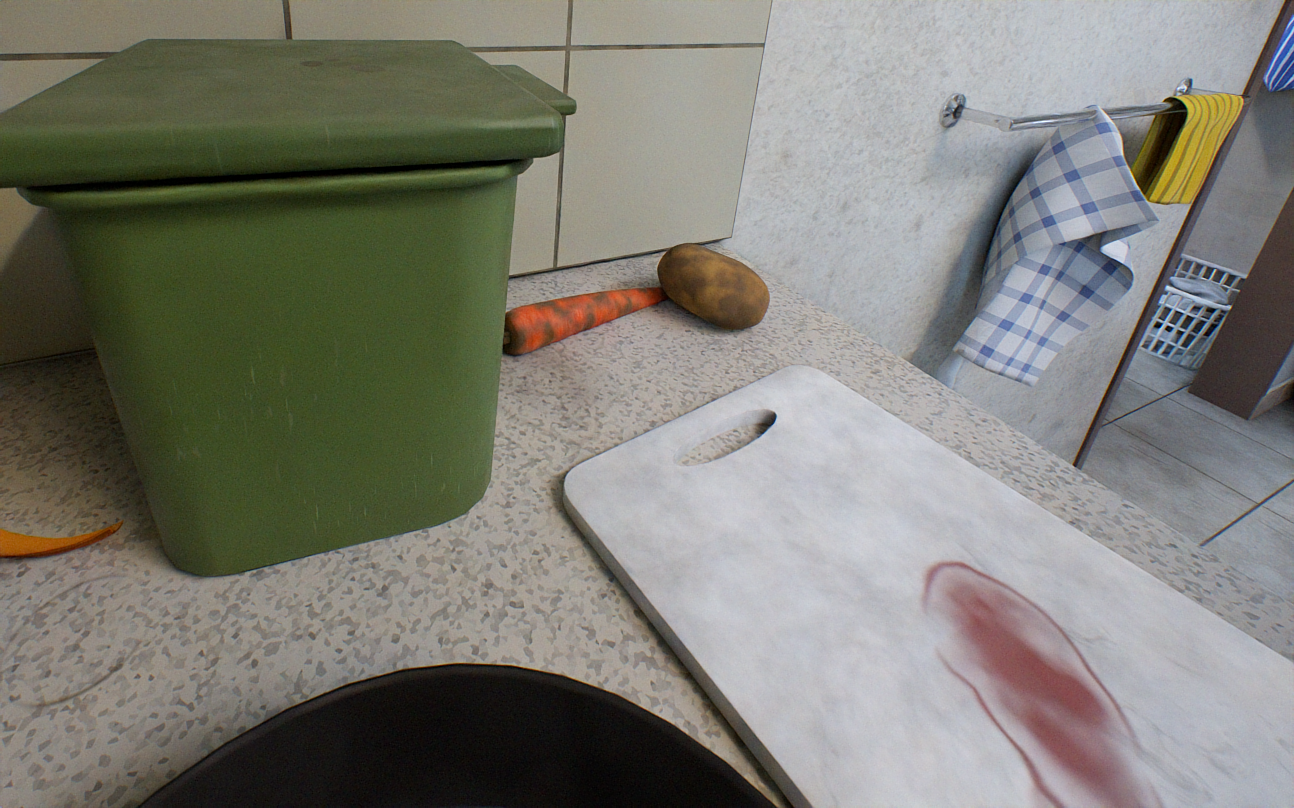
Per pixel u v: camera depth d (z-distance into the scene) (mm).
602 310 463
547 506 316
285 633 252
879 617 258
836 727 220
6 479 316
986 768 210
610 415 381
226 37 378
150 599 262
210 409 235
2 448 335
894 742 216
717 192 594
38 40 341
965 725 222
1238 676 242
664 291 511
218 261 214
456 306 252
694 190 581
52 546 281
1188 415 1791
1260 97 2056
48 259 380
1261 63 1003
